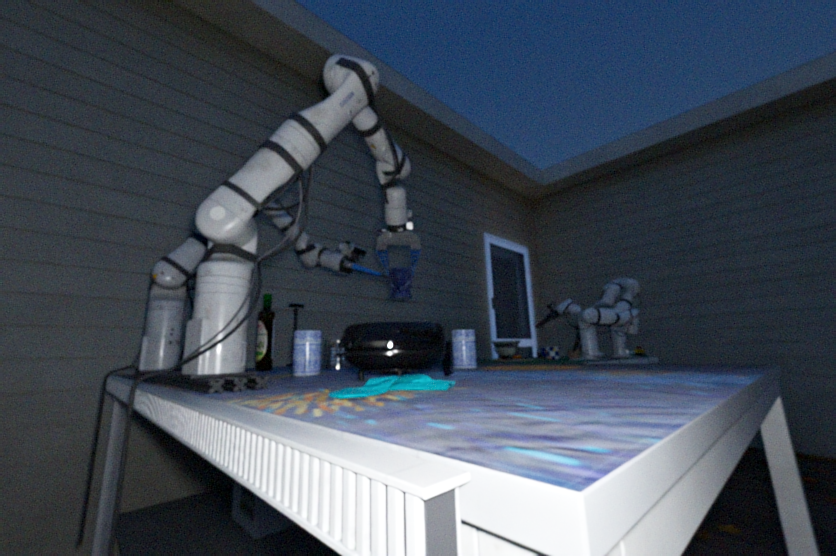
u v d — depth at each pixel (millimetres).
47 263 1498
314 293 2315
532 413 299
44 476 1398
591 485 139
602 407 321
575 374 743
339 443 227
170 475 1660
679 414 281
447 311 3193
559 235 4418
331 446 220
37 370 1429
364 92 787
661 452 201
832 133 2908
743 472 2425
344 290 2473
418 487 150
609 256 3976
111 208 1668
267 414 342
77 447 1468
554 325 4324
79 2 1722
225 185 674
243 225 675
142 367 1027
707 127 3292
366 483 178
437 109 3080
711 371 745
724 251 3284
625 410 303
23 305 1432
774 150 3134
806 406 2827
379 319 2647
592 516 135
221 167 2037
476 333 3430
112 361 1585
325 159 2545
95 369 1543
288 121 726
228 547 1144
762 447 2970
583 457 175
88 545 1448
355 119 906
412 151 3221
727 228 3291
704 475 293
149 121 1831
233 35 2220
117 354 1597
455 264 3380
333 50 2372
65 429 1456
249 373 647
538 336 4270
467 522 178
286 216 1385
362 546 173
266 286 2105
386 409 340
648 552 190
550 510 140
